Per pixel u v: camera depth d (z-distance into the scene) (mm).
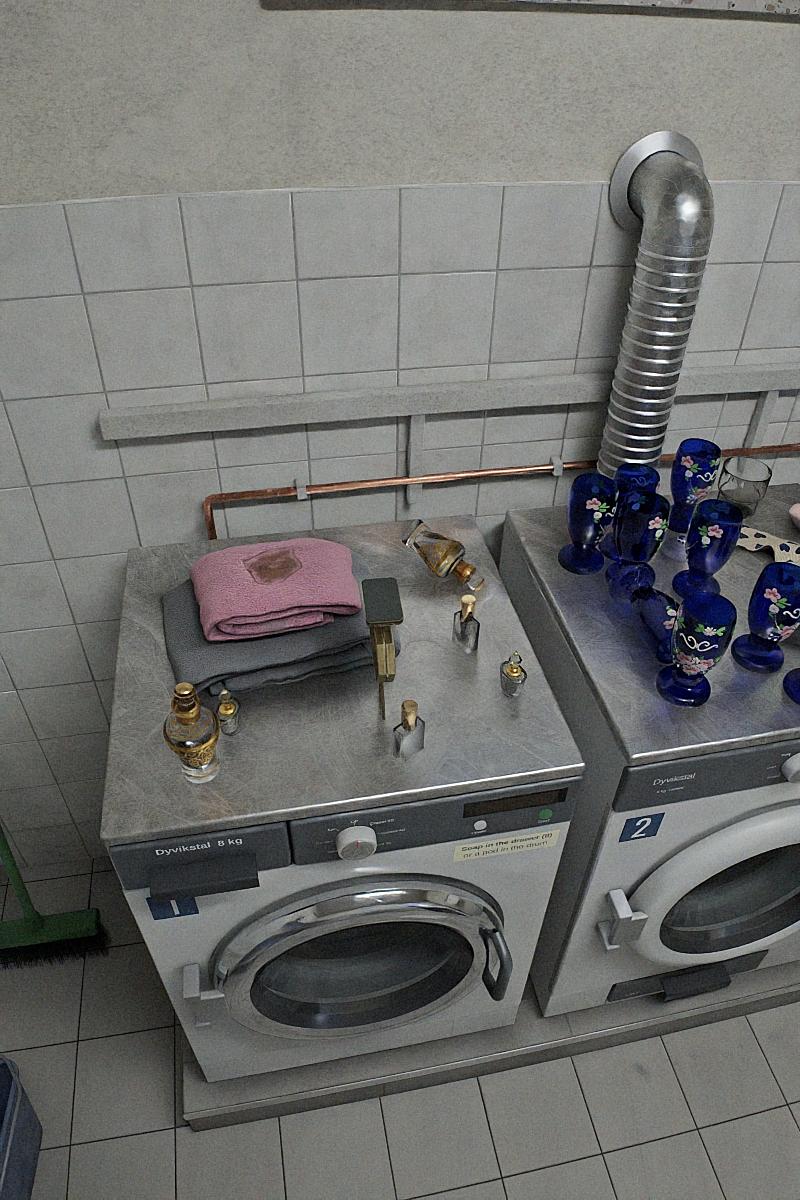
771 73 1112
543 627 1319
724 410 1475
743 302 1338
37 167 1017
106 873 1947
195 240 1110
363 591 970
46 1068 1601
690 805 1143
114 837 930
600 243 1226
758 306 1348
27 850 1907
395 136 1080
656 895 1231
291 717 1072
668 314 1168
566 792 1047
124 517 1374
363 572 1239
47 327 1145
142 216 1076
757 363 1422
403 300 1226
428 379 1320
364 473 1413
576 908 1308
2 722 1624
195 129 1027
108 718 1675
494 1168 1488
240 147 1051
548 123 1105
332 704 1091
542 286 1254
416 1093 1589
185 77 986
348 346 1257
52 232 1065
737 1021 1702
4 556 1375
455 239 1181
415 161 1106
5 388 1189
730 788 1127
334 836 1009
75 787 1793
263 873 1040
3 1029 1656
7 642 1495
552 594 1275
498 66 1046
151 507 1372
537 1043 1556
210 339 1206
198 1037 1328
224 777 995
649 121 1127
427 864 1103
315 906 1072
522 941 1322
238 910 1087
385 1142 1519
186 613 1156
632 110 1113
